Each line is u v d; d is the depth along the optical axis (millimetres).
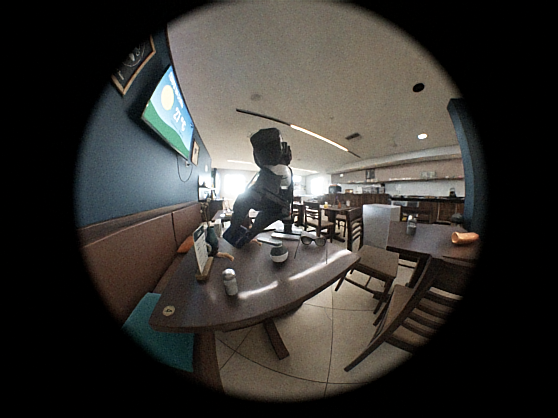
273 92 1293
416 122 1130
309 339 390
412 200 2457
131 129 260
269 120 2023
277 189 213
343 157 4117
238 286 260
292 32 410
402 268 822
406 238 435
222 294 220
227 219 1108
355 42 373
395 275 432
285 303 210
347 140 2660
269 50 628
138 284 206
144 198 468
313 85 1123
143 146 403
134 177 364
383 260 625
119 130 178
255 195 150
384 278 488
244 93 1268
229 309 177
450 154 1077
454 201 1085
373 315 440
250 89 1204
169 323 85
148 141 442
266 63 801
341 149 3344
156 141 534
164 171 717
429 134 1211
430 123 915
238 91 1212
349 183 5341
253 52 636
